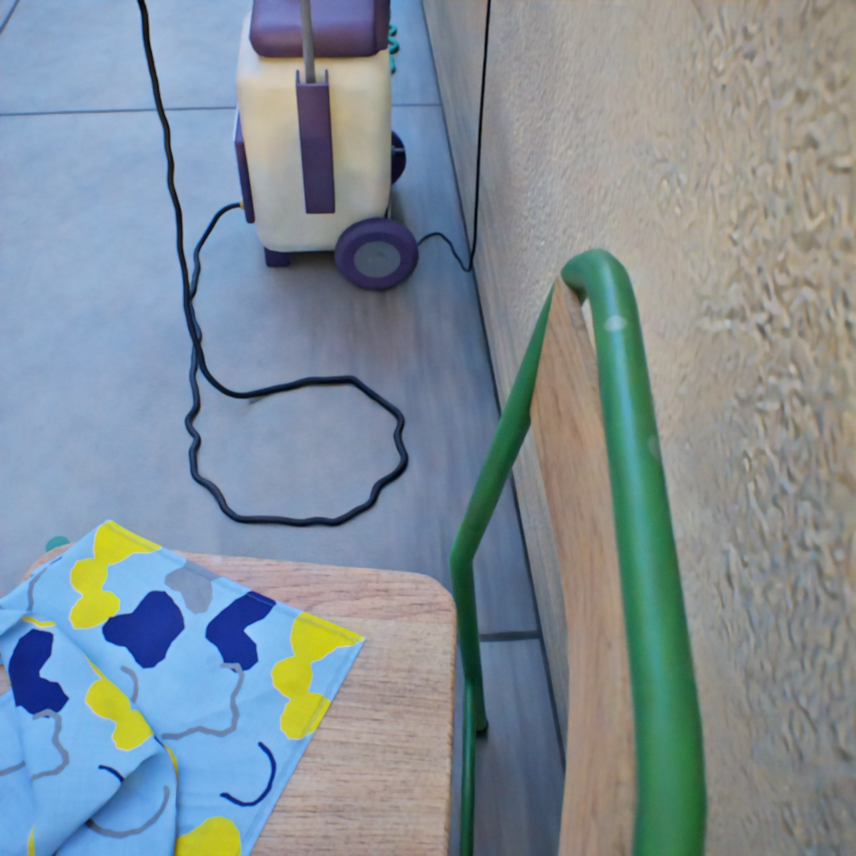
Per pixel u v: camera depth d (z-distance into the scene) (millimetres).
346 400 1451
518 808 1032
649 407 344
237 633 680
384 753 624
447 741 632
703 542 614
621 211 766
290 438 1393
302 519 1279
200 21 2350
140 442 1375
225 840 579
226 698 645
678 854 243
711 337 585
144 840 567
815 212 444
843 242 420
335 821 591
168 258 1675
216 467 1349
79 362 1484
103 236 1712
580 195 899
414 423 1423
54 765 580
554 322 480
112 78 2128
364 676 662
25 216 1747
